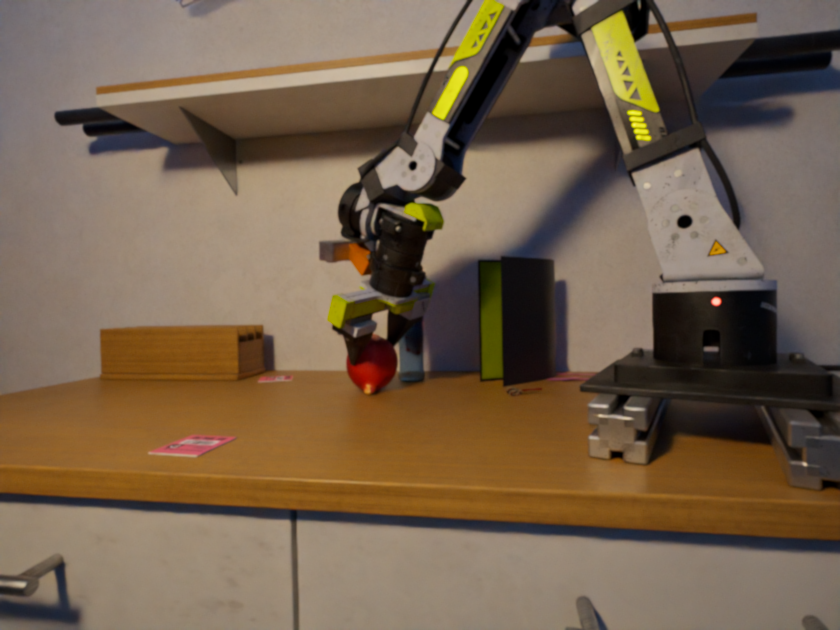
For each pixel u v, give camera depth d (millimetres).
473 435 408
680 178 400
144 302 897
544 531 300
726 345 372
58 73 918
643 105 408
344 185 826
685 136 391
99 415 515
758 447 360
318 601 327
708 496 273
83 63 908
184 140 854
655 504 277
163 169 884
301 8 832
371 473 322
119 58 895
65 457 370
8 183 943
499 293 690
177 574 345
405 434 416
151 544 348
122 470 339
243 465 343
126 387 696
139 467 343
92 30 903
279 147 844
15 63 934
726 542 282
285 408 531
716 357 426
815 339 707
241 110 728
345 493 309
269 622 333
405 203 579
